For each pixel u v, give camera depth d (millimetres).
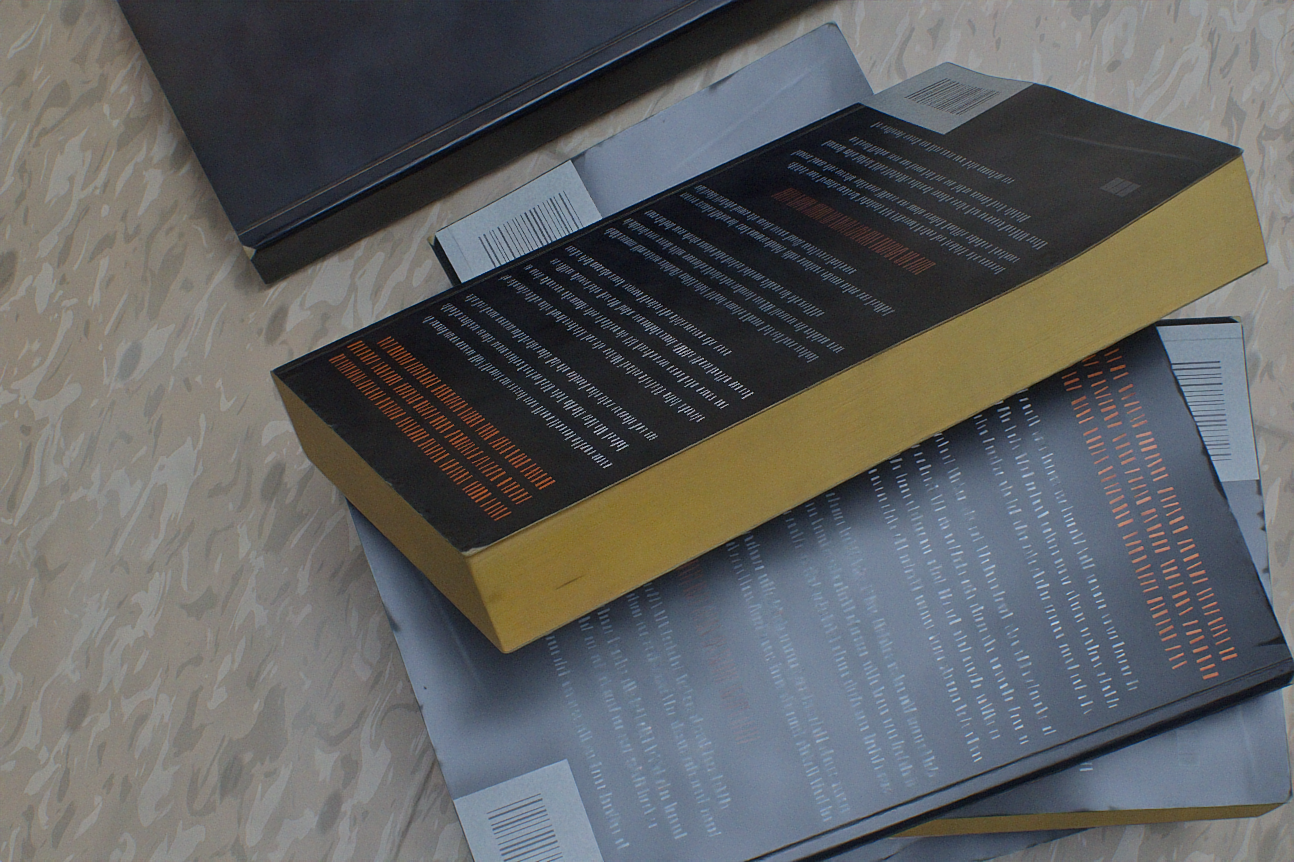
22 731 589
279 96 597
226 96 598
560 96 597
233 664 593
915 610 510
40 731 590
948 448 516
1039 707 506
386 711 591
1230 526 513
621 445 447
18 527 599
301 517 600
